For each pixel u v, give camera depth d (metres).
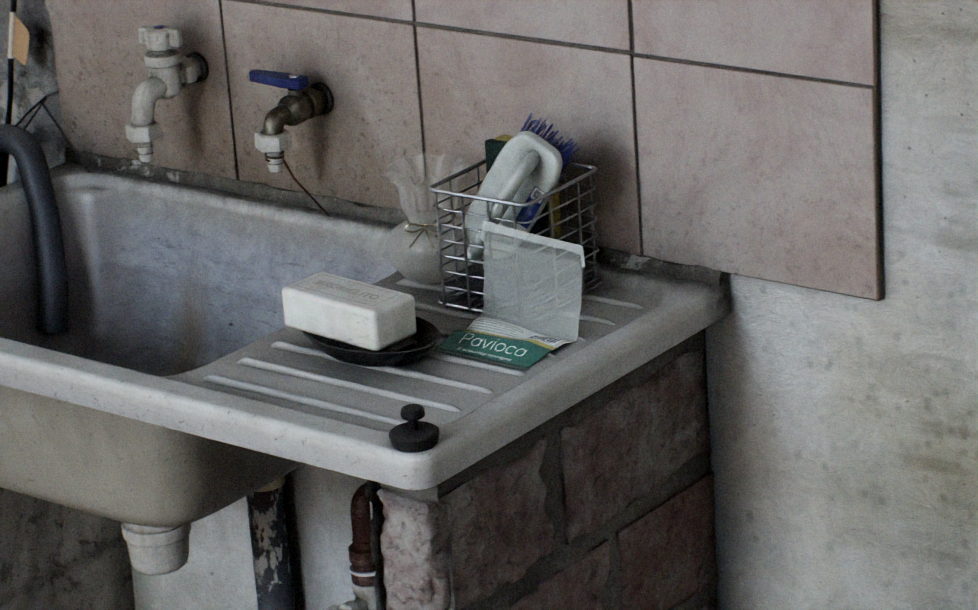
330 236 2.995
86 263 3.193
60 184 3.186
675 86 2.697
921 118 2.558
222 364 2.664
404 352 2.593
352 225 2.979
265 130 2.918
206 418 2.540
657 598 2.782
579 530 2.652
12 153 3.164
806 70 2.602
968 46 2.505
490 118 2.847
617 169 2.770
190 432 2.560
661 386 2.728
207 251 3.104
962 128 2.536
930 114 2.551
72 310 3.190
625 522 2.722
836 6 2.561
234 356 2.681
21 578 3.279
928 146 2.563
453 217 2.755
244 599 3.320
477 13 2.814
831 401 2.718
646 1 2.686
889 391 2.674
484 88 2.839
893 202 2.604
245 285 3.077
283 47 2.988
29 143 3.156
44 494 2.810
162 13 3.079
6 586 3.262
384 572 2.521
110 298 3.194
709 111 2.682
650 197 2.757
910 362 2.649
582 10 2.735
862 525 2.743
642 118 2.733
